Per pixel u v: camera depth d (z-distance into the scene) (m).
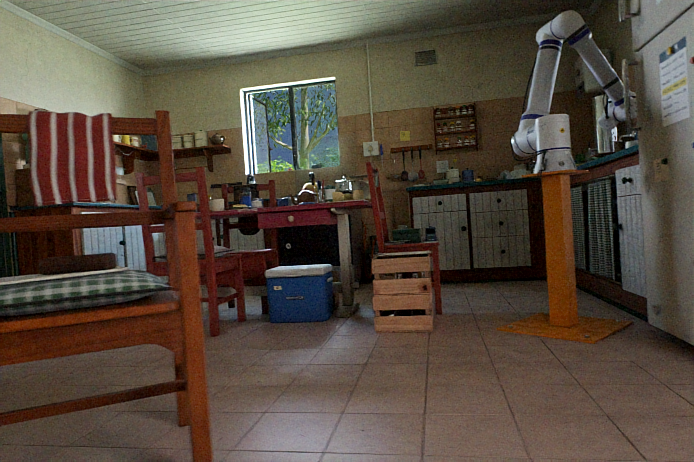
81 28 4.230
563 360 1.893
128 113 5.154
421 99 4.873
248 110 5.447
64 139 1.388
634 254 2.510
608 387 1.578
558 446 1.206
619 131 3.813
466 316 2.848
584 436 1.250
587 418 1.356
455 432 1.324
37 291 1.006
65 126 1.393
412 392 1.653
